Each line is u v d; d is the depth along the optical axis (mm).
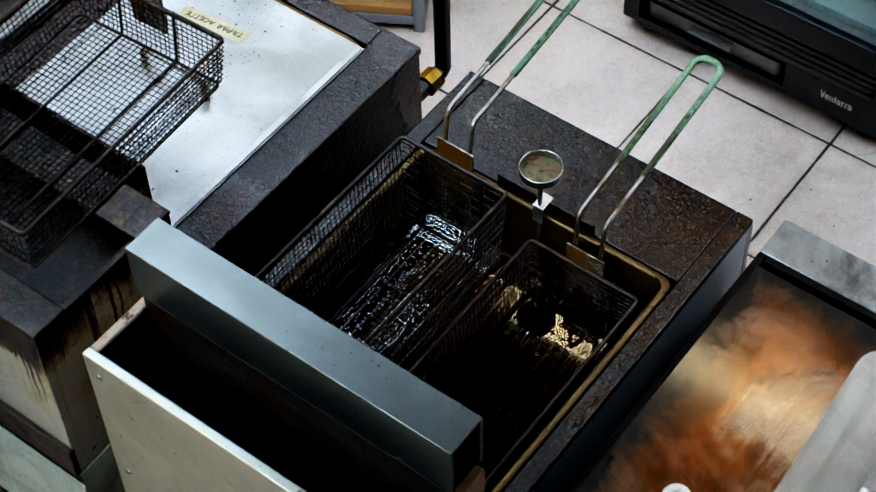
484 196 2271
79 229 2184
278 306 1928
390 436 1873
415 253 2364
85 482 2272
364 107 2405
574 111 3617
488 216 2214
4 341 2093
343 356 1886
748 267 2321
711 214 2331
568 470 2177
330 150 2390
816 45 3388
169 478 2117
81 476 2257
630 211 2337
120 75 2435
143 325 2072
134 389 1990
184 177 2321
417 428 1829
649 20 3700
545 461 2108
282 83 2419
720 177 3502
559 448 2119
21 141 2195
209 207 2293
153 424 2027
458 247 2184
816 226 3421
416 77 2495
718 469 2062
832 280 2305
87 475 2268
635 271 2289
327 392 1899
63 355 2092
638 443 2086
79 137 2197
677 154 3541
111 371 2003
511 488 2087
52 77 2436
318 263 2310
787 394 2123
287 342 1899
